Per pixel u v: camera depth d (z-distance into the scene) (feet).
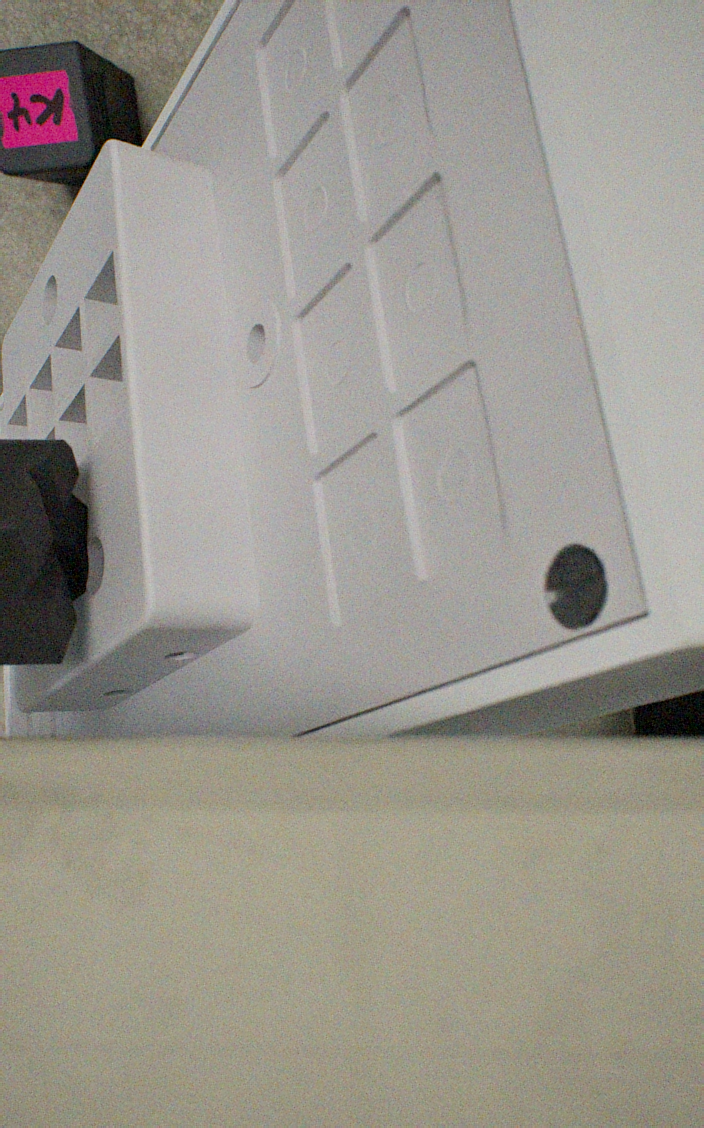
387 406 0.265
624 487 0.193
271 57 0.338
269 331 0.321
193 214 0.358
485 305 0.233
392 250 0.271
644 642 0.187
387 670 0.260
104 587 0.334
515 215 0.225
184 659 0.358
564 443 0.209
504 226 0.228
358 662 0.271
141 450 0.315
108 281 0.359
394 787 0.174
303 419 0.302
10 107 1.106
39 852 0.165
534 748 0.182
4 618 0.310
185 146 0.390
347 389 0.288
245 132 0.345
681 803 0.168
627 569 0.193
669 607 0.183
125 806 0.172
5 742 0.189
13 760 0.184
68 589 0.330
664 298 0.212
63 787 0.177
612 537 0.197
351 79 0.290
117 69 1.231
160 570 0.305
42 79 1.095
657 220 0.221
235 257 0.348
